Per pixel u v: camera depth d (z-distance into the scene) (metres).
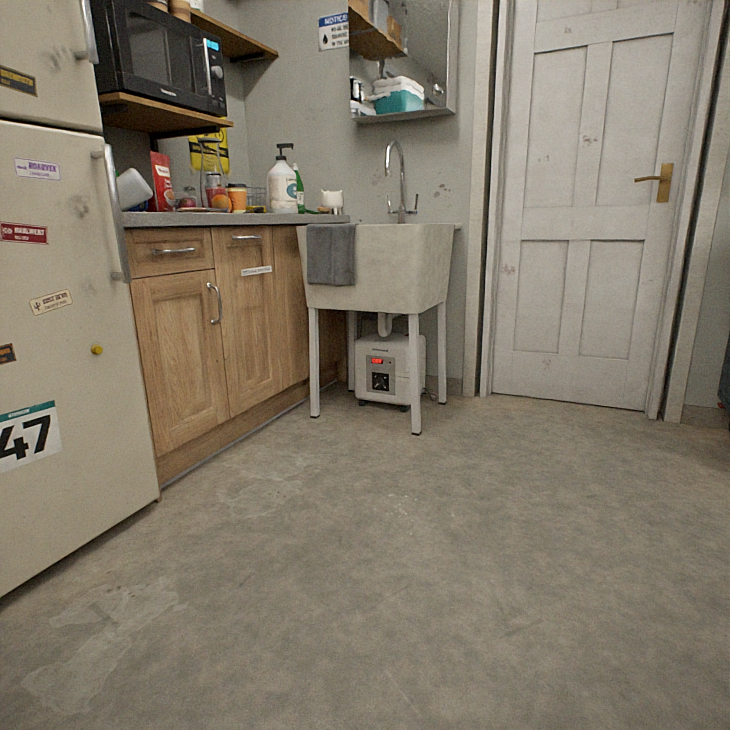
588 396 2.367
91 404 1.309
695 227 1.959
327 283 2.014
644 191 2.065
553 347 2.387
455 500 1.593
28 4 1.070
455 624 1.104
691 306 2.016
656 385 2.156
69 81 1.168
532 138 2.186
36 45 1.094
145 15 1.572
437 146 2.270
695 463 1.803
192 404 1.705
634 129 2.023
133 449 1.448
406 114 2.193
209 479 1.752
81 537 1.323
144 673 0.996
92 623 1.125
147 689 0.962
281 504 1.588
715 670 0.980
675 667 0.989
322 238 1.971
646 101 1.982
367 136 2.393
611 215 2.127
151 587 1.233
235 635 1.085
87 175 1.232
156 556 1.349
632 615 1.120
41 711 0.922
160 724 0.894
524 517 1.495
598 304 2.254
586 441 1.997
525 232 2.289
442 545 1.373
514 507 1.548
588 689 0.946
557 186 2.195
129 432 1.429
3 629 1.112
